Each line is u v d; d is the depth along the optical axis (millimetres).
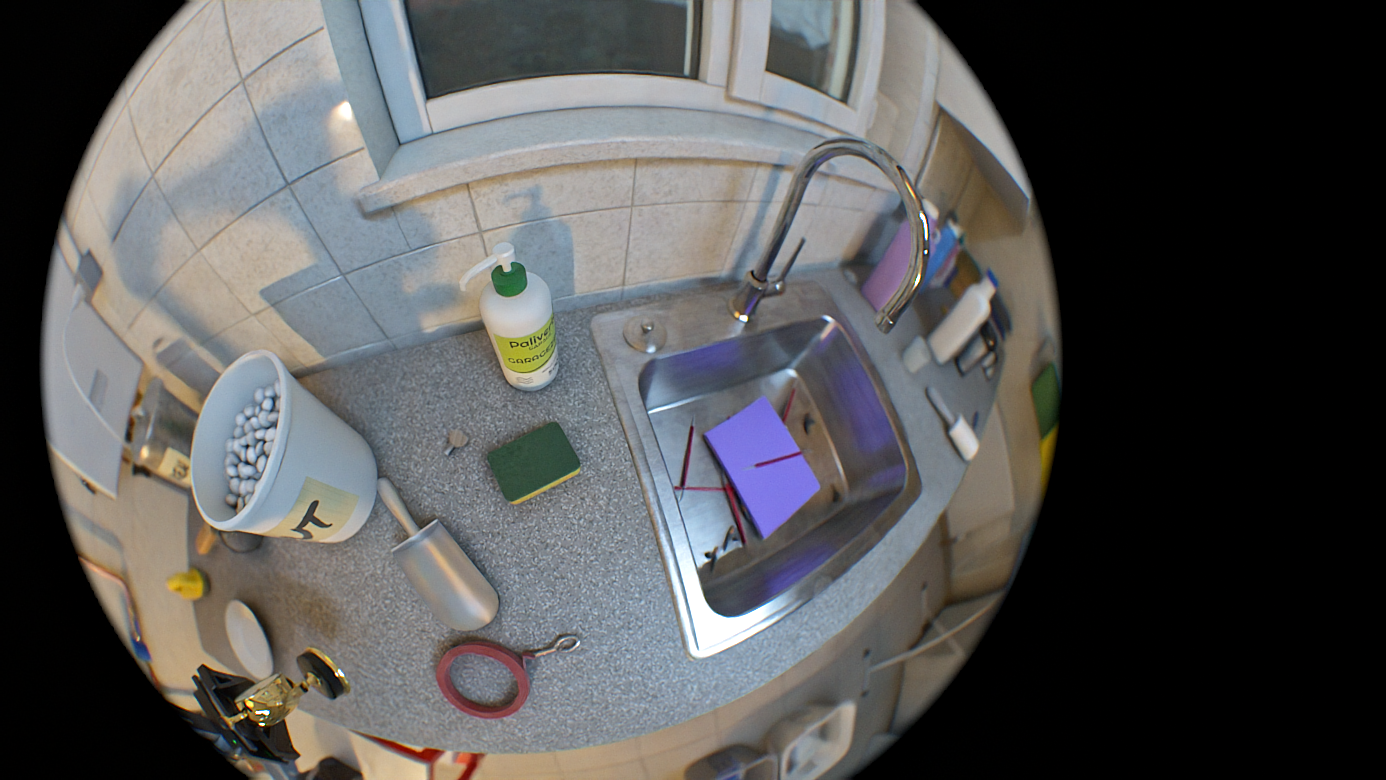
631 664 244
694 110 370
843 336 448
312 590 290
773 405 565
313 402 292
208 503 183
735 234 459
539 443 367
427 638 269
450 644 267
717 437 527
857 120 313
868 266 546
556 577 311
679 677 224
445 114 332
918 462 286
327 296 391
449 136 336
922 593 498
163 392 263
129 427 349
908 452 300
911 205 125
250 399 298
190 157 134
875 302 460
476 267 271
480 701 222
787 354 555
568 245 428
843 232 474
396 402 445
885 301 431
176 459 272
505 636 274
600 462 381
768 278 435
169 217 165
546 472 348
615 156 306
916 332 426
